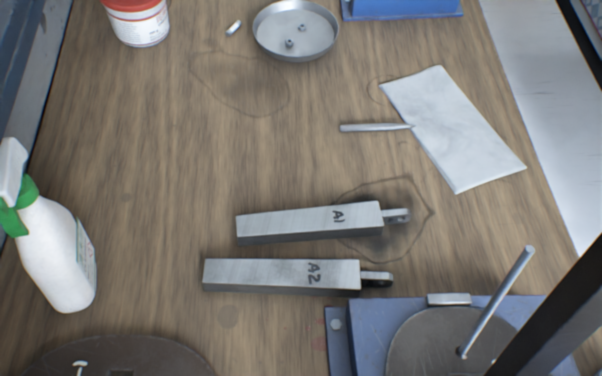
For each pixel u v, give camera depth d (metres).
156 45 1.011
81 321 0.706
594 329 0.396
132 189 0.825
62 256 0.628
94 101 0.927
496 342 0.641
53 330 0.700
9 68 0.345
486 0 2.027
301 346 0.690
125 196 0.817
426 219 0.802
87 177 0.836
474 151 0.875
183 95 0.940
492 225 0.798
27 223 0.595
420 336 0.642
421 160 0.866
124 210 0.803
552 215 0.810
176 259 0.758
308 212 0.776
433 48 1.018
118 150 0.868
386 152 0.875
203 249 0.767
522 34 1.920
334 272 0.722
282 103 0.934
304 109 0.927
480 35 1.039
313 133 0.896
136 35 0.980
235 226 0.790
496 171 0.851
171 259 0.758
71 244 0.643
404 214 0.779
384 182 0.840
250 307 0.719
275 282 0.712
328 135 0.894
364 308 0.666
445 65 0.992
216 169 0.849
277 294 0.730
